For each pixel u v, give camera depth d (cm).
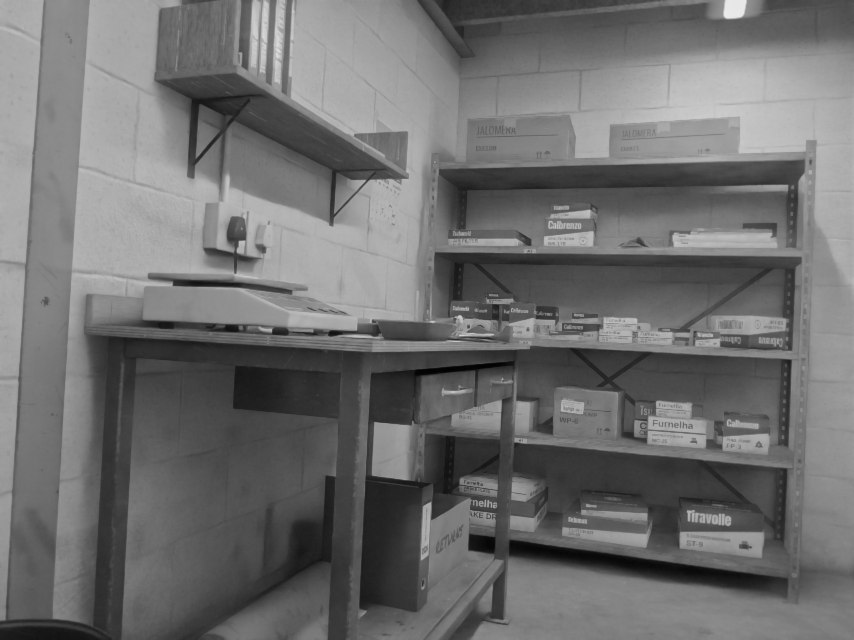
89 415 142.0
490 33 355.7
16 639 114.8
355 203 253.1
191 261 169.6
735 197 315.9
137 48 150.0
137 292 153.3
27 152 126.1
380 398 153.1
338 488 121.4
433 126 326.6
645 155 292.6
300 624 161.0
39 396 129.9
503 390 221.5
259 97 161.8
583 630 228.2
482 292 352.3
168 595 166.5
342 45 238.6
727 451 278.1
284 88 169.5
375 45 263.2
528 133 306.5
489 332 236.8
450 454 354.6
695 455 273.9
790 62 310.3
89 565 143.4
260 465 201.7
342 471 121.3
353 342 118.2
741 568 267.1
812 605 259.9
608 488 329.2
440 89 333.7
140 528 156.9
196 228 170.9
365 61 255.7
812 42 307.8
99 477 145.1
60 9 130.6
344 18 239.2
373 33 261.3
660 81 328.1
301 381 159.4
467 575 215.6
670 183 316.0
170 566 166.8
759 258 275.6
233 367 187.7
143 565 158.1
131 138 149.6
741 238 281.2
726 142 280.6
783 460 264.0
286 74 169.5
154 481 160.6
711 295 317.7
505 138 309.3
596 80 337.7
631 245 288.9
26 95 125.2
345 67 241.0
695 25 324.0
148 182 154.9
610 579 279.0
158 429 161.2
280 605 158.9
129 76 148.3
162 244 159.9
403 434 306.8
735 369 313.3
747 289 313.0
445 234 350.0
